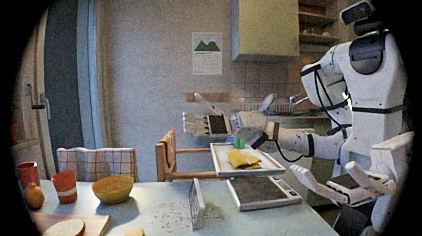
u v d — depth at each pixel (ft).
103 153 2.442
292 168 1.055
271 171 2.311
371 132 1.437
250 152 3.183
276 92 6.165
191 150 3.491
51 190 1.806
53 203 1.562
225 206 1.657
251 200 1.612
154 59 5.722
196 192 1.556
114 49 5.570
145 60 5.705
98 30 5.082
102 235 1.212
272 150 2.100
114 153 2.433
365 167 1.613
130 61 5.673
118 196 1.613
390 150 0.822
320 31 5.919
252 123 1.954
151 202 1.716
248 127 1.917
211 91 6.019
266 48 4.830
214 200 1.760
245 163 2.397
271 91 6.148
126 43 5.570
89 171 2.347
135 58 5.671
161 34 5.611
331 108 2.004
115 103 5.850
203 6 5.559
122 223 1.387
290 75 6.105
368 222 1.494
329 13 5.614
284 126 4.404
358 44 1.421
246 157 2.657
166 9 5.491
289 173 4.449
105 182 1.863
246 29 4.712
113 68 5.665
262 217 1.482
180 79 5.884
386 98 1.256
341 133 1.874
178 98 5.977
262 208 1.601
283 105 6.258
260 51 4.833
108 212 1.520
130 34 5.534
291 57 5.113
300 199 1.643
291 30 4.795
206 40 5.731
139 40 5.588
